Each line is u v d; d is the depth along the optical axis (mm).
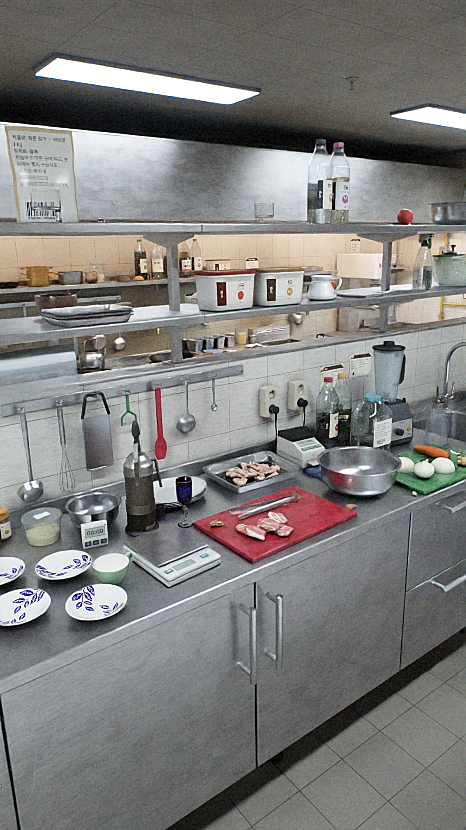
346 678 2020
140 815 1568
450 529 2230
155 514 1843
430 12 2296
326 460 2190
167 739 1569
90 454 1967
